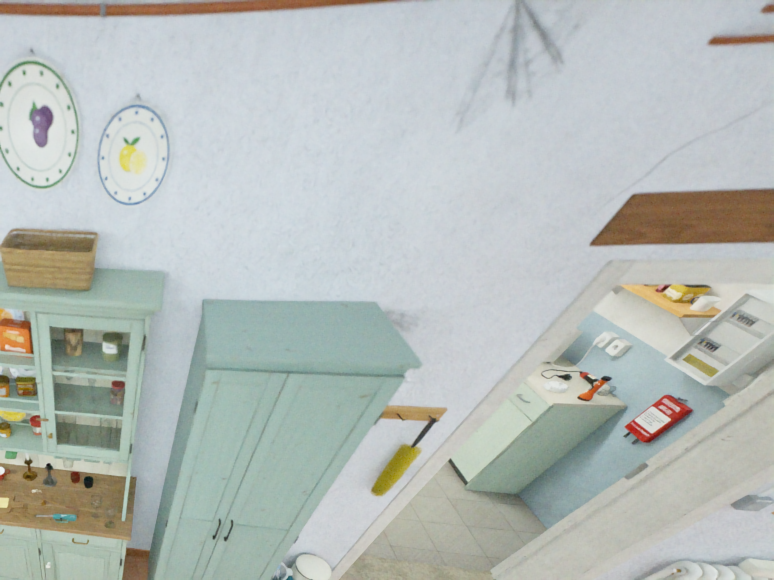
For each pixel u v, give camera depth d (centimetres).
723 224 150.0
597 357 335.4
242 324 163.7
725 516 227.8
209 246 168.4
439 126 140.6
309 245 164.5
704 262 157.1
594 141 140.3
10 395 210.4
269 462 179.7
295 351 148.4
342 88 137.1
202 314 184.0
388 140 143.6
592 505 265.4
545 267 162.7
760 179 143.1
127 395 186.4
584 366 342.7
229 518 207.9
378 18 127.9
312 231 161.4
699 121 135.9
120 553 246.2
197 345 186.1
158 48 136.1
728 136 137.5
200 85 139.9
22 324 182.7
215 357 147.5
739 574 240.6
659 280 161.6
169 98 142.6
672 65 129.3
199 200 159.0
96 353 192.3
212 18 131.0
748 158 140.3
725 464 218.2
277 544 217.9
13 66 141.5
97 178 158.8
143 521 295.5
